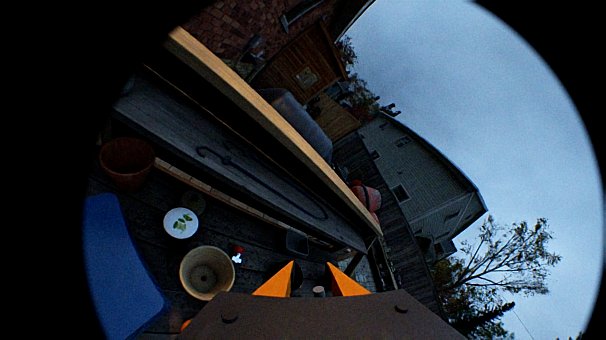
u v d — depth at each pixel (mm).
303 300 53
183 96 114
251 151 291
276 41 1183
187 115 133
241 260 383
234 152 238
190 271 215
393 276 4023
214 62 93
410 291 3743
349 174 6078
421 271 3790
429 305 3274
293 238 645
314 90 2779
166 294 155
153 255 154
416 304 55
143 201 149
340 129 4687
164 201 203
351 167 5748
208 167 174
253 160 289
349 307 52
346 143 4689
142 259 118
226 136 224
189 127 139
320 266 761
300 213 390
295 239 656
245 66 1291
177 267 201
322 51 1879
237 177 230
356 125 4180
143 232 142
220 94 153
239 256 357
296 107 843
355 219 709
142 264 100
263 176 305
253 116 191
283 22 731
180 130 122
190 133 141
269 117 211
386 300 59
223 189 362
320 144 1145
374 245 4945
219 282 269
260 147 295
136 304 66
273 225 605
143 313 71
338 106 6267
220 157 199
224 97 162
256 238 474
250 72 1657
